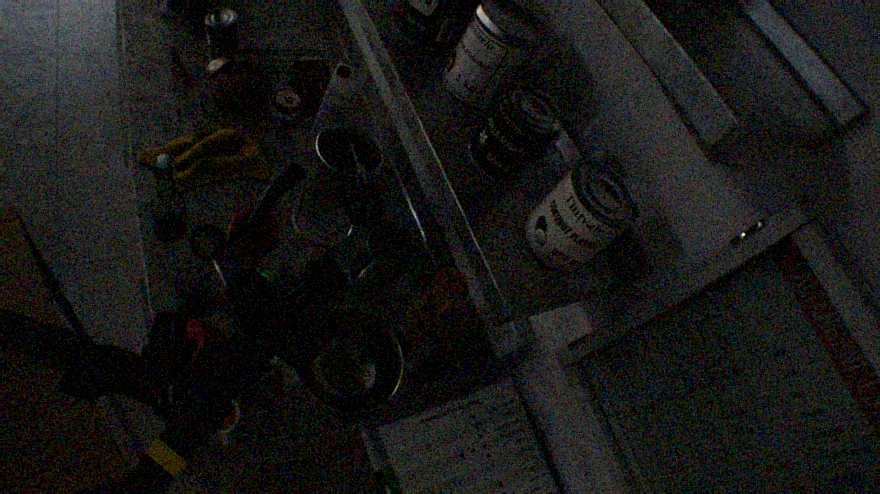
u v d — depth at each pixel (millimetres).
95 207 1793
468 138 714
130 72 1109
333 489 1652
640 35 373
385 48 750
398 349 941
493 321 984
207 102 1157
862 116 427
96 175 1858
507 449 916
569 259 622
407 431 861
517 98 629
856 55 427
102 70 2113
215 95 1124
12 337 489
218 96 1126
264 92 1170
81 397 507
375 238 1045
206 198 1030
